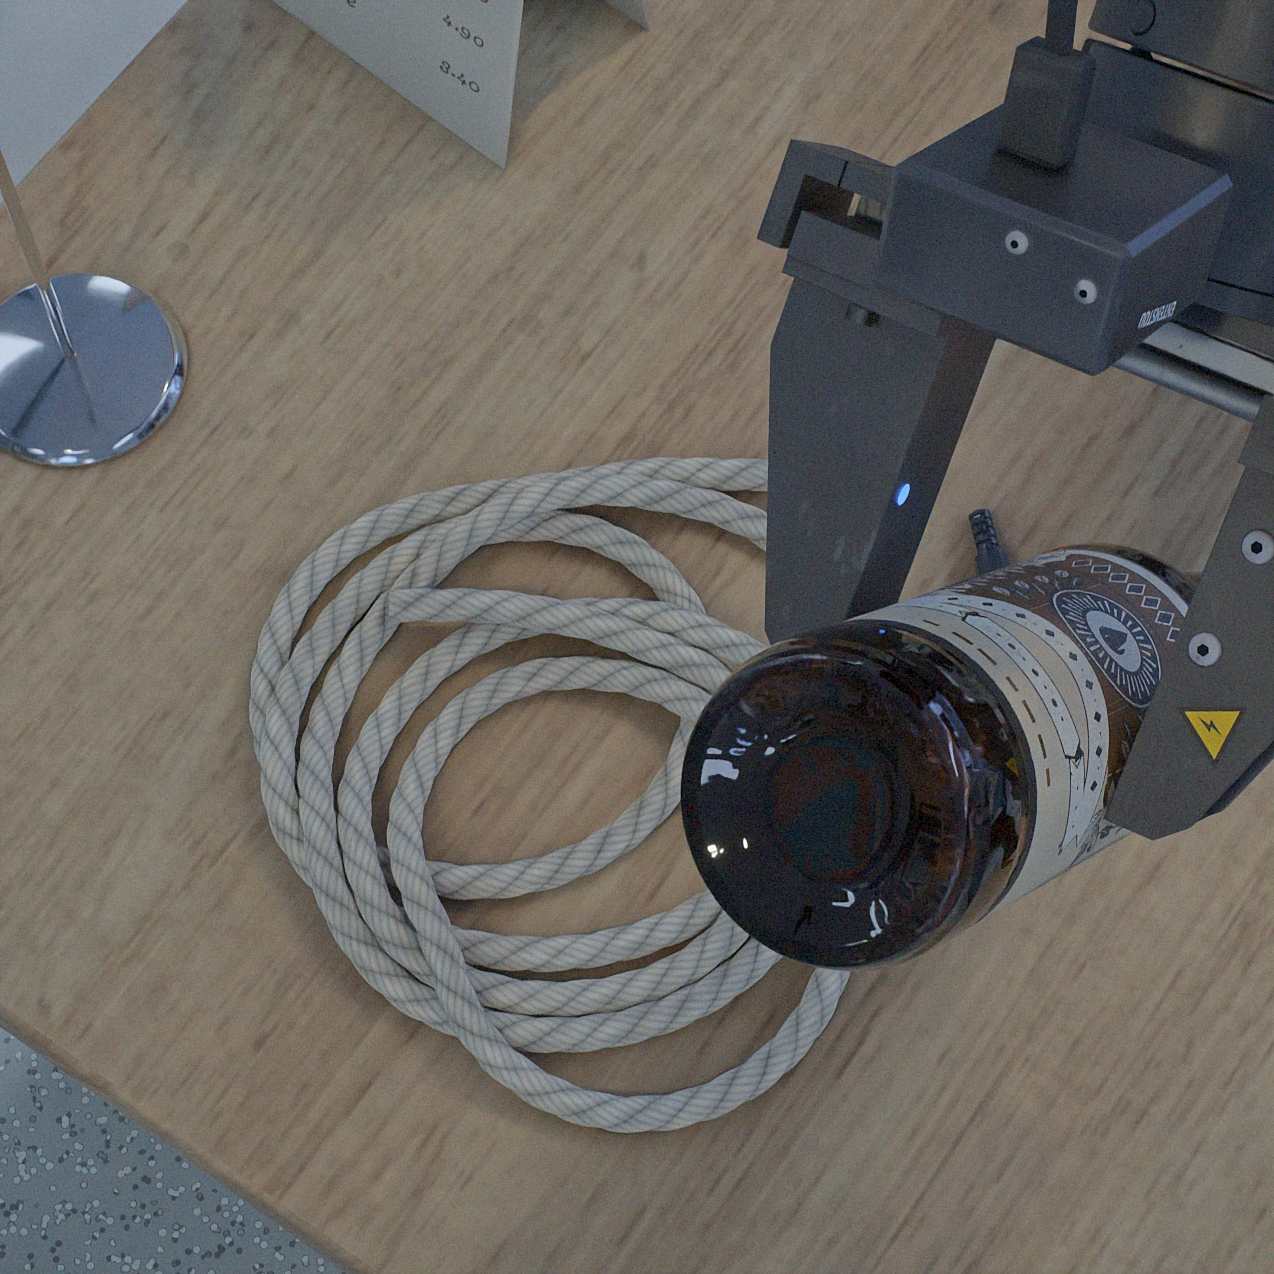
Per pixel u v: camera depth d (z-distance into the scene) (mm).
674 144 931
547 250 915
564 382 895
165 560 870
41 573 869
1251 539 502
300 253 916
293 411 892
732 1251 781
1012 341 447
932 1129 795
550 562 869
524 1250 782
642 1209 786
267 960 817
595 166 928
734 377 895
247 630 860
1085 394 891
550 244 916
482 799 837
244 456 885
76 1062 806
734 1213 785
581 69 944
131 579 868
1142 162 458
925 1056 803
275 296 909
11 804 838
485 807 836
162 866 829
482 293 909
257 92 942
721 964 809
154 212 923
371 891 803
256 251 916
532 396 893
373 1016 810
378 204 923
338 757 843
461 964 794
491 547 871
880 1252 780
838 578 541
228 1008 811
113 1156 1544
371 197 924
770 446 546
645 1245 782
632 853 829
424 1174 791
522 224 919
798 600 546
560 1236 783
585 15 953
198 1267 1519
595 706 849
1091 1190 787
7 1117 1554
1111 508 874
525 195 924
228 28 952
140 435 884
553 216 920
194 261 915
